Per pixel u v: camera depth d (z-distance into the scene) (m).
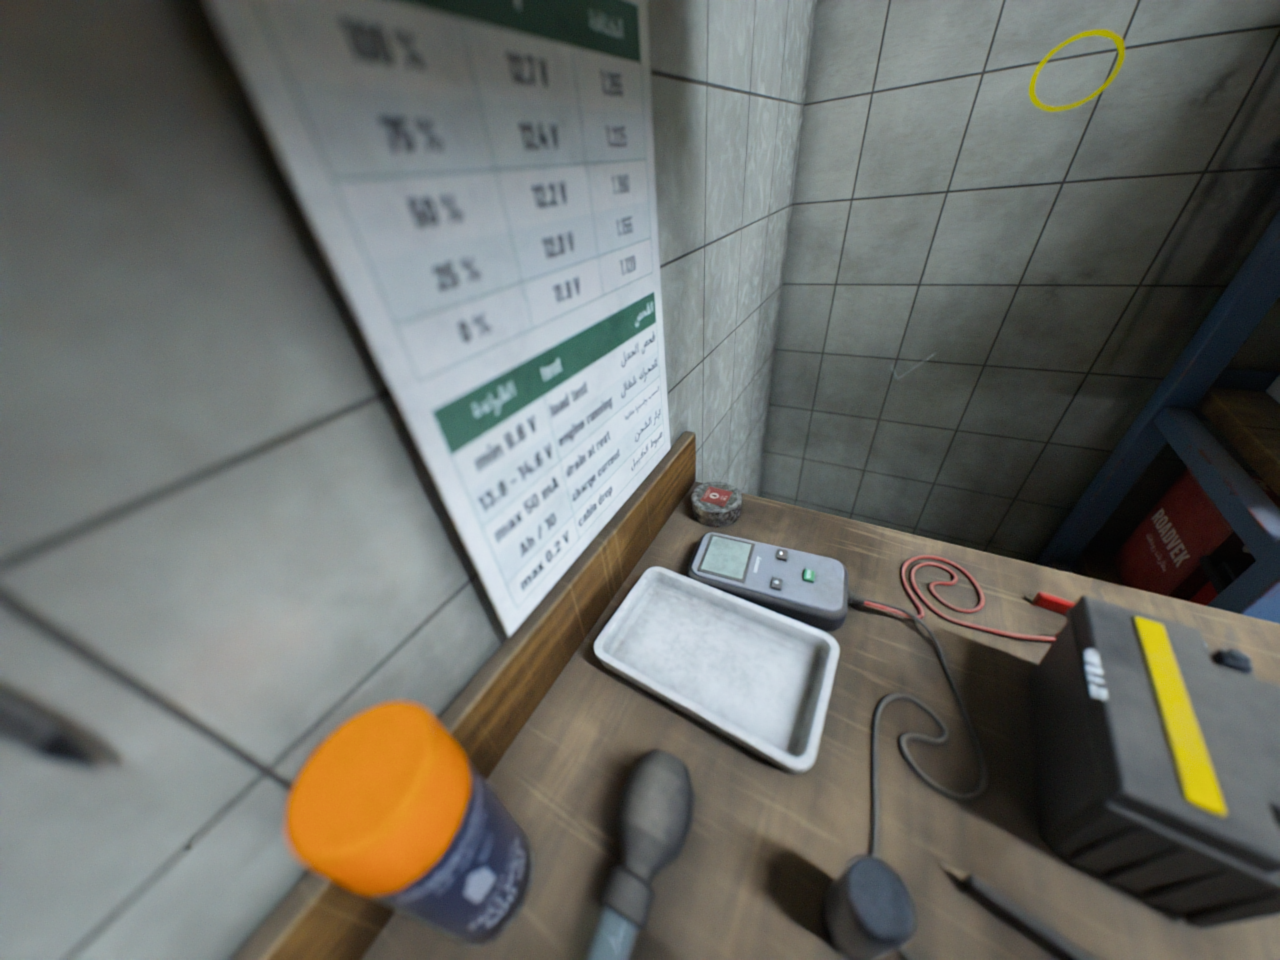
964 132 0.697
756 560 0.478
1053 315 0.763
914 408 0.954
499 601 0.313
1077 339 0.765
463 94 0.210
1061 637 0.342
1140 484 0.835
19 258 0.125
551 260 0.285
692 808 0.302
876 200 0.794
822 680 0.381
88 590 0.151
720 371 0.707
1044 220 0.707
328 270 0.192
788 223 0.869
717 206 0.544
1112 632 0.302
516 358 0.276
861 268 0.861
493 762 0.355
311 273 0.186
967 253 0.773
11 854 0.149
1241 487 0.556
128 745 0.170
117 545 0.155
